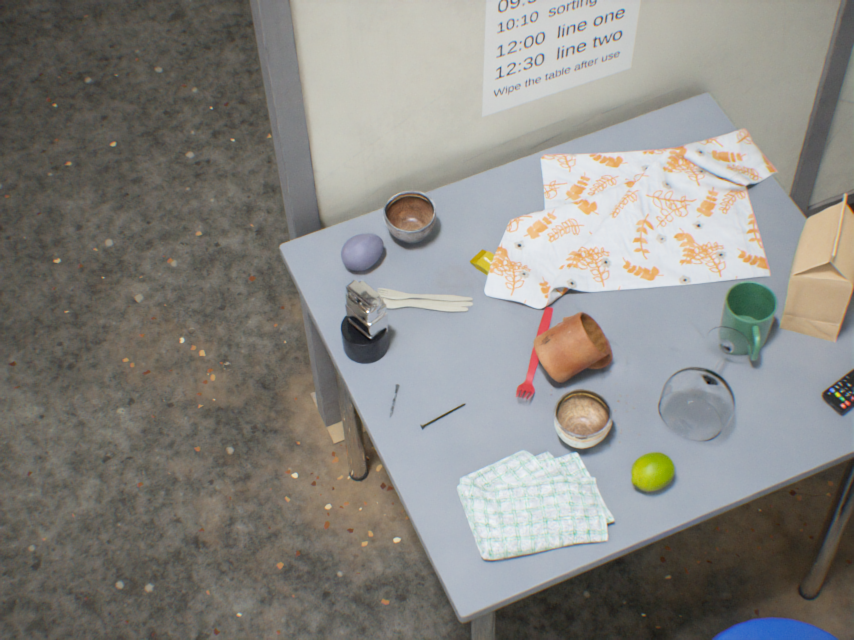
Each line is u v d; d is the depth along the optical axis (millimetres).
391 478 2306
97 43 3900
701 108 2724
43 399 3269
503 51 2545
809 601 2951
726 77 2869
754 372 2392
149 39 3904
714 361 2406
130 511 3104
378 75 2462
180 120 3736
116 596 2995
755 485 2275
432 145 2657
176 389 3275
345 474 3141
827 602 2949
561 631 2927
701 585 2976
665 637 2915
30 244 3520
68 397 3270
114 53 3878
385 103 2521
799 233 2552
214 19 3941
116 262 3482
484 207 2603
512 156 2778
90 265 3479
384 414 2365
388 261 2540
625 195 2575
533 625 2936
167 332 3364
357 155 2593
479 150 2723
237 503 3108
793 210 2581
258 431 3208
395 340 2446
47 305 3416
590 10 2558
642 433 2333
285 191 2595
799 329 2428
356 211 2709
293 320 3374
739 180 2594
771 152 3137
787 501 3079
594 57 2658
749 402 2360
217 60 3854
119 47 3890
